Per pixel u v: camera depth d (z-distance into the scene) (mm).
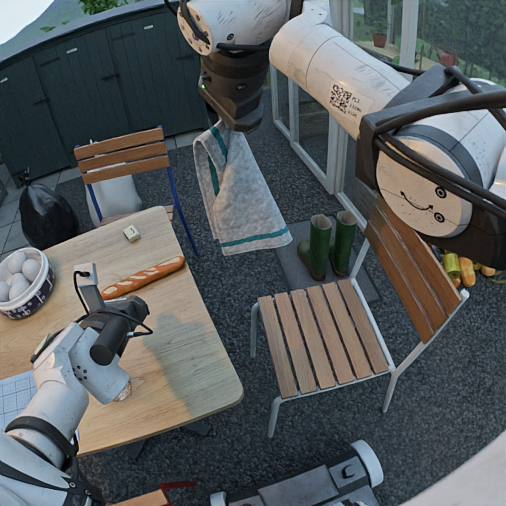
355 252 1847
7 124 2311
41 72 2162
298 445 1156
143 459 1131
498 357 1278
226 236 676
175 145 2937
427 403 1202
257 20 282
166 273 847
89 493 203
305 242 1844
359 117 239
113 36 2186
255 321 1210
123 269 884
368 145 208
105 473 1073
